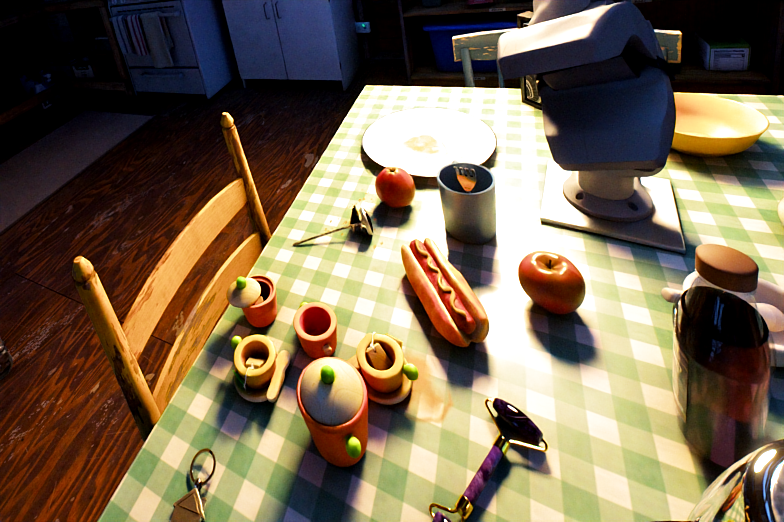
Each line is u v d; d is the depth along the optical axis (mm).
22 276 1959
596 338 524
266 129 2713
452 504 420
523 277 560
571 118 362
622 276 586
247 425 518
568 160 339
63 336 1609
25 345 1611
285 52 3076
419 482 439
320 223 800
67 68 4164
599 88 361
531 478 425
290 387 547
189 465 495
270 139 2591
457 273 595
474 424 472
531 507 408
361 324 602
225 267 782
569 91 377
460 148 904
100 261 1937
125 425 1274
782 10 1834
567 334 534
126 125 3220
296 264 724
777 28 1859
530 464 434
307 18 2899
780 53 1880
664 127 311
